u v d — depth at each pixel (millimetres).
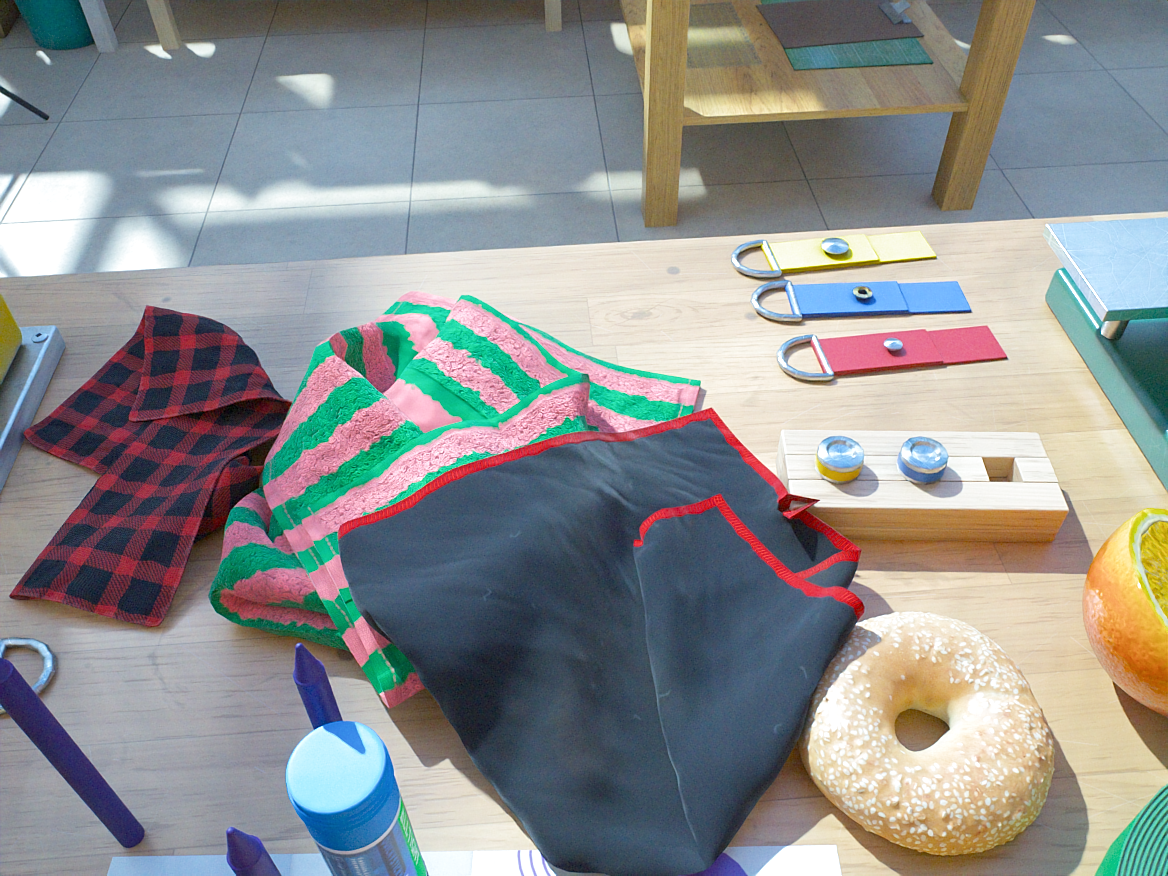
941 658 345
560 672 343
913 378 483
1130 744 350
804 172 2292
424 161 2351
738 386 481
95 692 370
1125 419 454
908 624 354
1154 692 328
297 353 503
